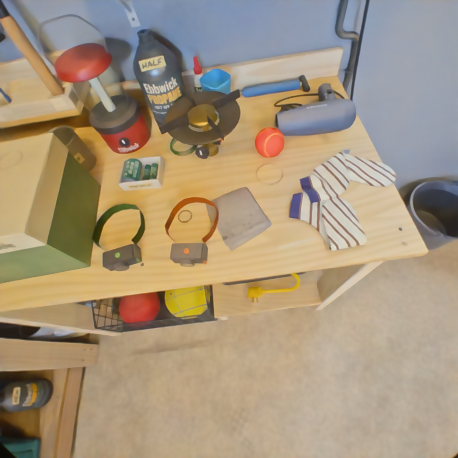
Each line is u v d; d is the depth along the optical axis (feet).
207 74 1.947
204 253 1.465
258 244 1.561
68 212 1.486
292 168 1.819
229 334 3.869
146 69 1.666
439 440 3.023
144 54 1.649
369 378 3.423
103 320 3.607
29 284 1.583
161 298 4.184
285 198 1.702
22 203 1.223
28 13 1.700
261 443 3.207
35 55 1.676
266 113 2.130
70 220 1.490
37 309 2.541
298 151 1.891
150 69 1.680
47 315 2.653
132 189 1.864
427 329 3.633
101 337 4.032
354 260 1.453
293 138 1.960
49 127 2.338
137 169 1.846
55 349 3.117
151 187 1.850
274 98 2.214
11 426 3.126
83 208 1.641
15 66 1.937
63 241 1.398
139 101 2.302
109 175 1.966
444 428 3.077
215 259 1.541
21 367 2.635
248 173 1.837
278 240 1.560
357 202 1.633
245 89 2.186
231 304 3.452
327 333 3.740
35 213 1.230
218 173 1.865
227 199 1.708
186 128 1.691
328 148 1.877
